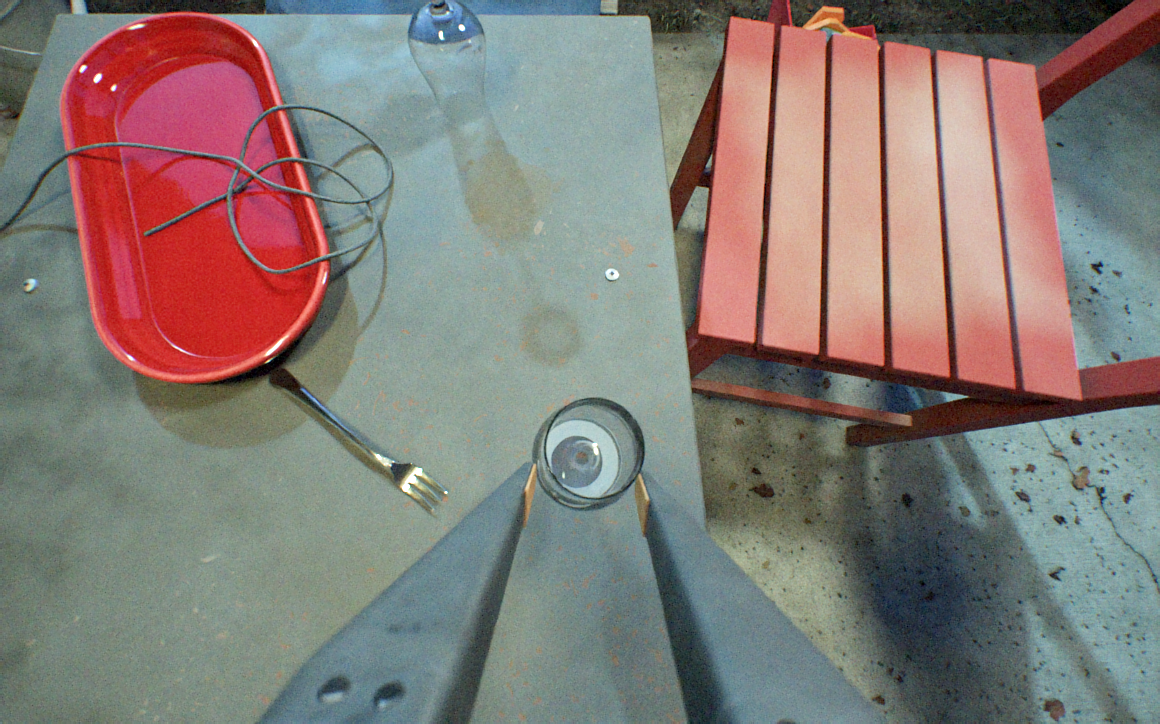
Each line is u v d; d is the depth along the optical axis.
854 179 0.506
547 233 0.317
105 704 0.234
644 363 0.293
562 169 0.332
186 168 0.317
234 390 0.281
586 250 0.315
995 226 0.494
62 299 0.294
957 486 0.851
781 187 0.500
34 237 0.305
